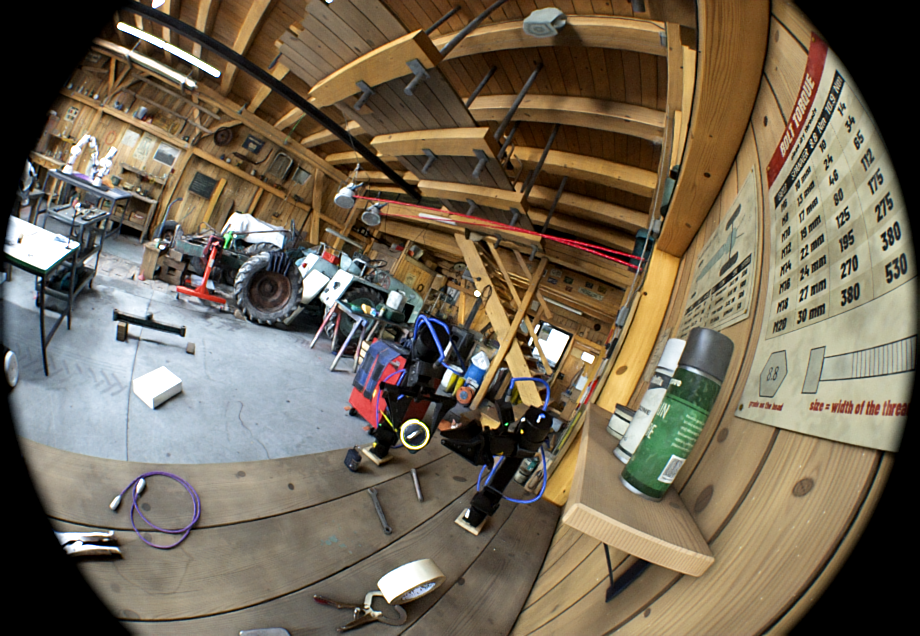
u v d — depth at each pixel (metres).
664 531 0.135
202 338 1.997
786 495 0.055
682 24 0.264
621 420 0.450
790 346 0.123
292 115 3.504
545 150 2.224
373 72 1.018
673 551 0.110
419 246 8.218
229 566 0.201
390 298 4.210
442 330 0.556
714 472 0.180
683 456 0.193
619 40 0.862
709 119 0.306
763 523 0.062
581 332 6.682
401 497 0.688
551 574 0.437
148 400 0.866
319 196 6.059
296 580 0.267
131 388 0.814
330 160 5.566
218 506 0.308
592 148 2.373
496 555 0.563
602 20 0.809
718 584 0.058
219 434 1.205
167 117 2.031
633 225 2.988
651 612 0.096
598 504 0.170
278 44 0.848
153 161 2.277
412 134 1.705
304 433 1.819
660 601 0.101
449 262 9.282
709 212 0.575
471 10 1.187
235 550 0.244
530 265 5.497
